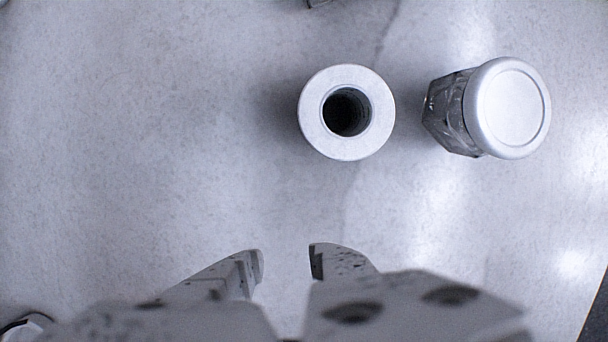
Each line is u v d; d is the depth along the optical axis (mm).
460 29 208
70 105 219
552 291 235
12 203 232
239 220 229
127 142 223
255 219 229
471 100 138
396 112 217
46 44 212
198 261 234
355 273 70
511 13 204
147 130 221
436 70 213
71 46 213
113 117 220
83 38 212
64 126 222
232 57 214
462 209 226
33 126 222
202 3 208
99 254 236
